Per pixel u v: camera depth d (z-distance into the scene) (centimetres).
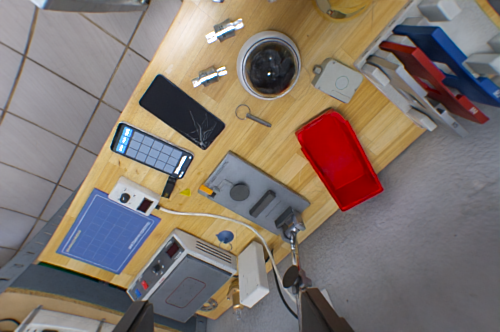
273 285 79.8
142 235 72.2
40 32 123.0
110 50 127.1
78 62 128.9
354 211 68.7
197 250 70.4
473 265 44.1
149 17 121.5
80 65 129.6
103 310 81.1
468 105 47.5
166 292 74.7
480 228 45.7
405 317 47.6
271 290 79.4
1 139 145.8
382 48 51.0
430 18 49.2
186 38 49.8
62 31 122.8
